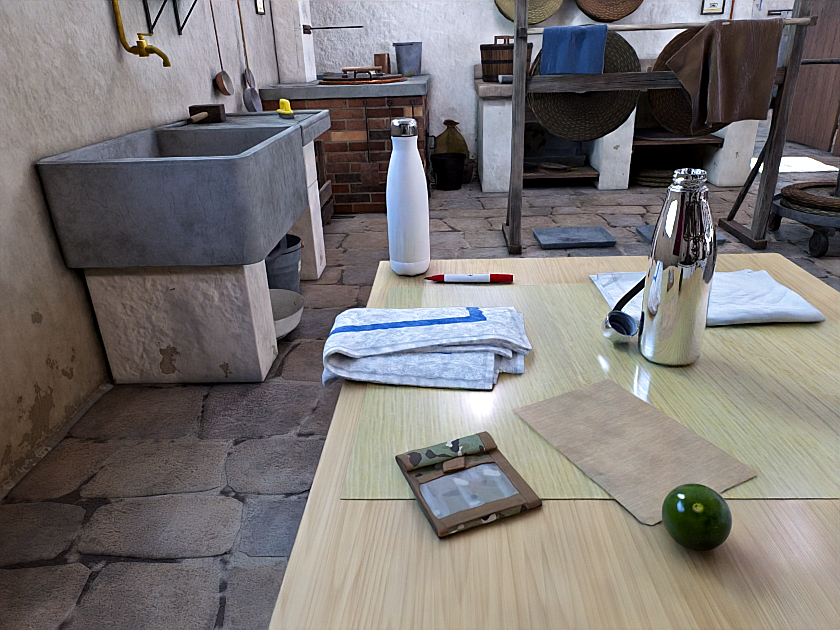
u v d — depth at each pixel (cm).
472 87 512.3
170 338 209.1
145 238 186.2
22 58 176.9
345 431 62.7
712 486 52.8
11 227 171.5
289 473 168.8
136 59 241.9
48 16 188.8
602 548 47.2
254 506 157.2
